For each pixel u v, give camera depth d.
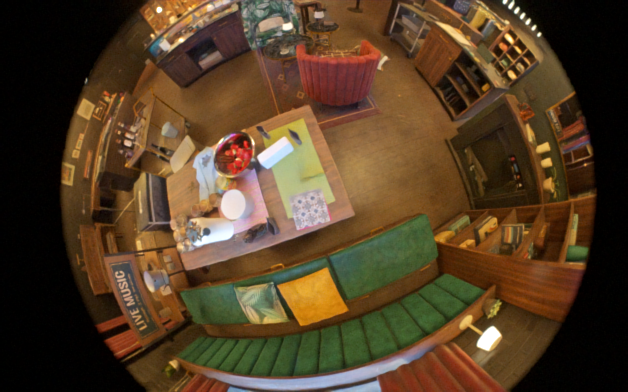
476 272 0.701
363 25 1.939
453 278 0.863
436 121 1.677
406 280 1.116
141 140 0.846
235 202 0.718
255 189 0.824
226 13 0.950
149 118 0.874
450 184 1.584
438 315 0.626
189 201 0.824
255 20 1.312
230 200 0.719
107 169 0.816
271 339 0.899
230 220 0.790
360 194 1.577
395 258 1.059
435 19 0.965
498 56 1.418
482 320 0.435
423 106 1.701
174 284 1.332
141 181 1.146
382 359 0.470
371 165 1.609
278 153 0.771
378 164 1.610
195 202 0.823
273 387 0.427
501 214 0.928
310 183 0.829
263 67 1.787
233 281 1.118
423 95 1.724
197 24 0.935
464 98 1.279
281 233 0.802
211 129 1.683
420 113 1.687
